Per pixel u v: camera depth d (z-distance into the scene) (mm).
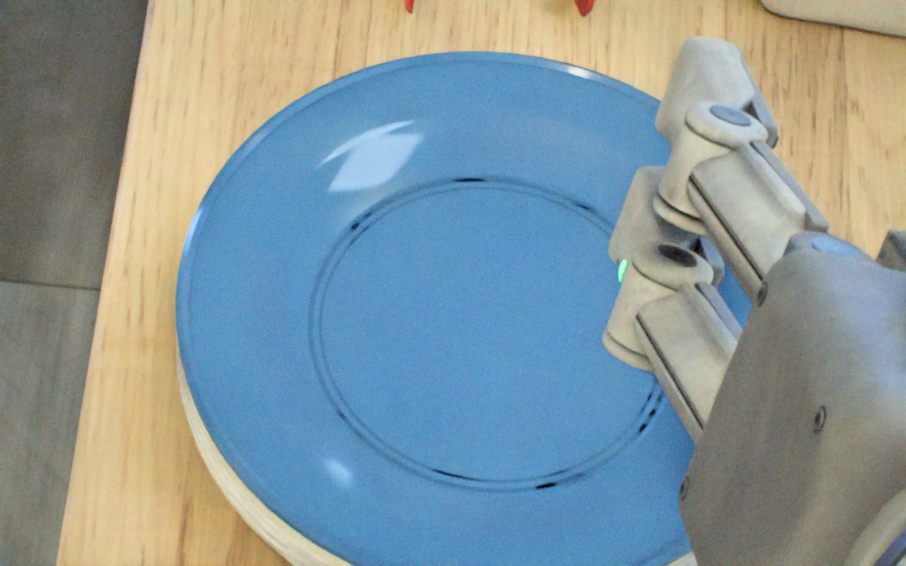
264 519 713
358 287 762
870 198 831
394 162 783
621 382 752
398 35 852
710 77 480
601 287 770
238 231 755
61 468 1778
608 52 856
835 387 363
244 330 738
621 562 703
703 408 432
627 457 737
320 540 698
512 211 782
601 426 743
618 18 864
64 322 1844
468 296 764
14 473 1772
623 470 732
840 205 828
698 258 471
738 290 761
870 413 356
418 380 746
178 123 824
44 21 1996
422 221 777
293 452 716
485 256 772
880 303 388
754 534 378
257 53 842
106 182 1916
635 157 785
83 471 750
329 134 778
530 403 745
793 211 426
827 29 870
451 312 760
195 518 745
